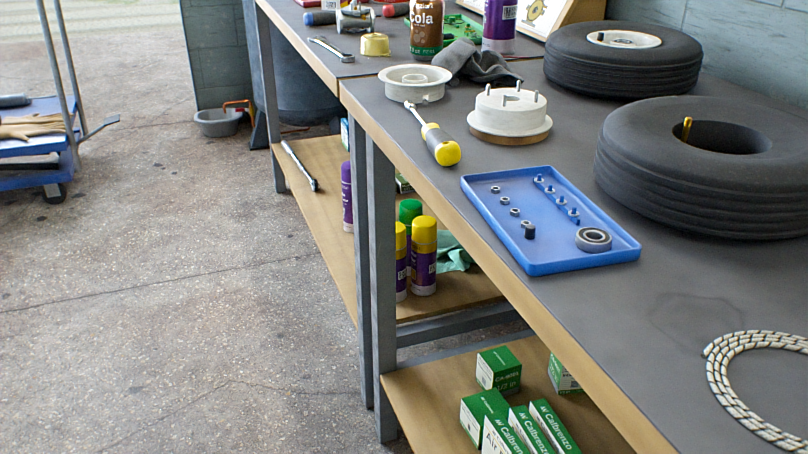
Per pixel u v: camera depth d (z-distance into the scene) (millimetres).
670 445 424
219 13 3118
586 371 506
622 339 512
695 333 518
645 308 547
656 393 460
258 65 2824
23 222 2455
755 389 463
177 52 4667
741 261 612
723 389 457
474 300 1638
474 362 1434
